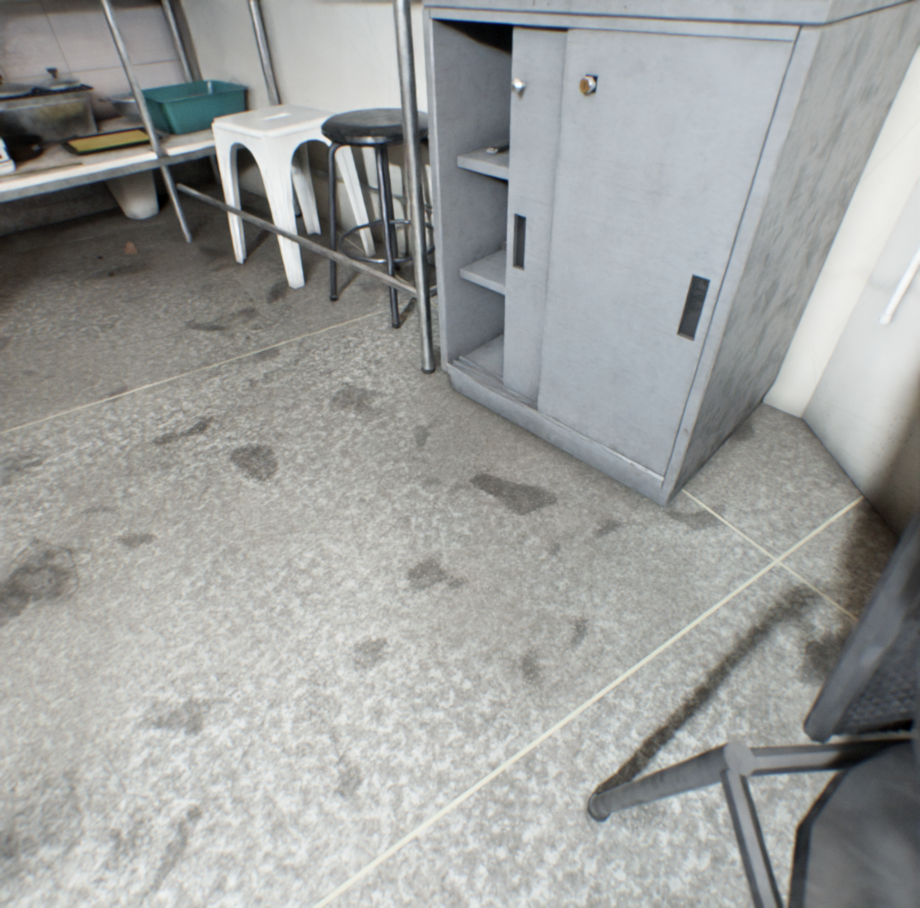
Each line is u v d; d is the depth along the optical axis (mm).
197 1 2154
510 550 1025
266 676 855
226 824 711
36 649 897
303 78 1941
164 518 1100
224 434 1288
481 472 1177
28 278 1942
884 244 1020
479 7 828
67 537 1069
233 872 674
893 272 1003
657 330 892
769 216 730
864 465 1095
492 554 1019
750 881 349
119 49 1752
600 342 984
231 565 1012
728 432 1159
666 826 699
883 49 753
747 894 649
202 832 705
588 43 749
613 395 1023
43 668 873
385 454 1225
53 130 2015
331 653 882
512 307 1122
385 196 1434
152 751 778
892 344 1012
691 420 926
